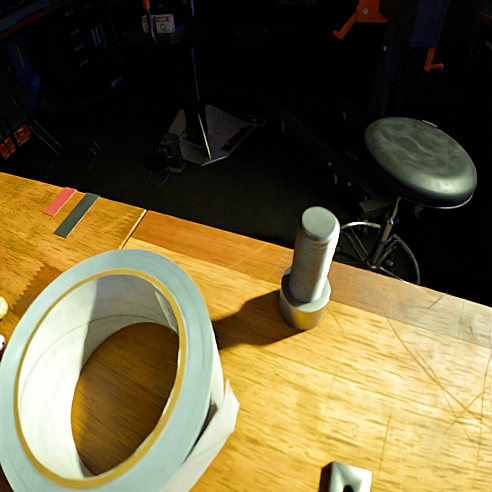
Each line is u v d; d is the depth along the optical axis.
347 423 0.129
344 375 0.143
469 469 0.109
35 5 2.246
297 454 0.123
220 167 1.699
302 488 0.115
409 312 0.162
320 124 1.970
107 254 0.141
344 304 0.168
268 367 0.149
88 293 0.136
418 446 0.119
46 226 0.225
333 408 0.134
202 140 1.789
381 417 0.129
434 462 0.114
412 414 0.128
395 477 0.113
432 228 1.326
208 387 0.101
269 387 0.142
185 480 0.100
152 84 2.636
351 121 1.790
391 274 0.939
